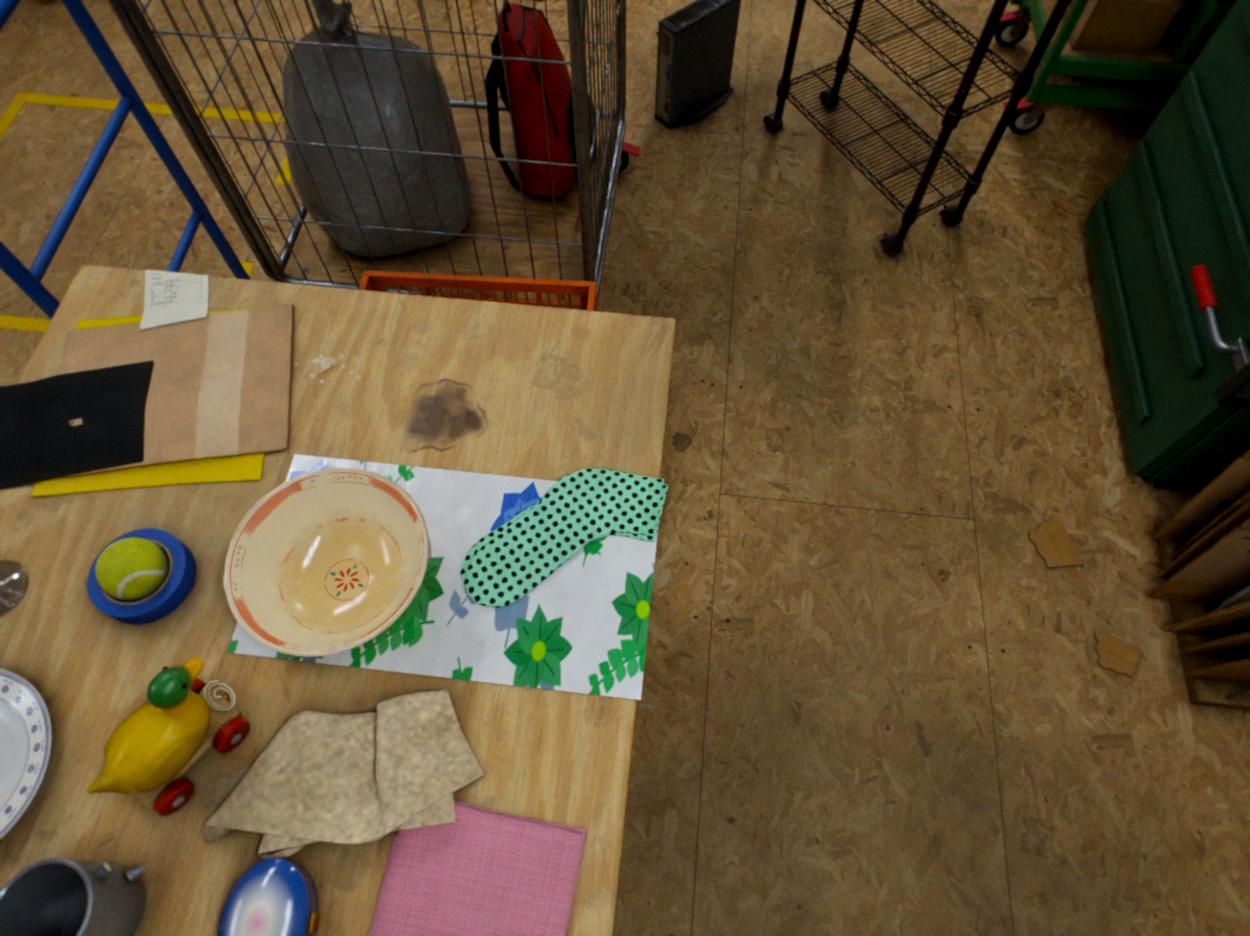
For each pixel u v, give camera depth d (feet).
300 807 2.474
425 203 6.019
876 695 5.553
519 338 3.377
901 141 8.045
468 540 2.955
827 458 6.401
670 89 7.731
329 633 2.679
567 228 6.764
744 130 8.113
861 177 7.816
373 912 2.411
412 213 6.034
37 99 8.299
